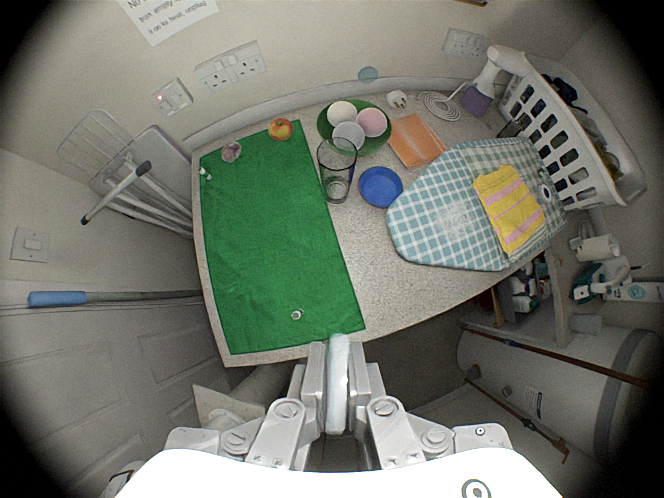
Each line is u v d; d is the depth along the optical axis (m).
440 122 0.490
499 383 0.615
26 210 0.169
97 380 0.273
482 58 0.357
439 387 1.104
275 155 0.495
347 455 0.794
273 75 0.395
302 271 0.436
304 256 0.442
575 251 0.374
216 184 0.493
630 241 0.235
